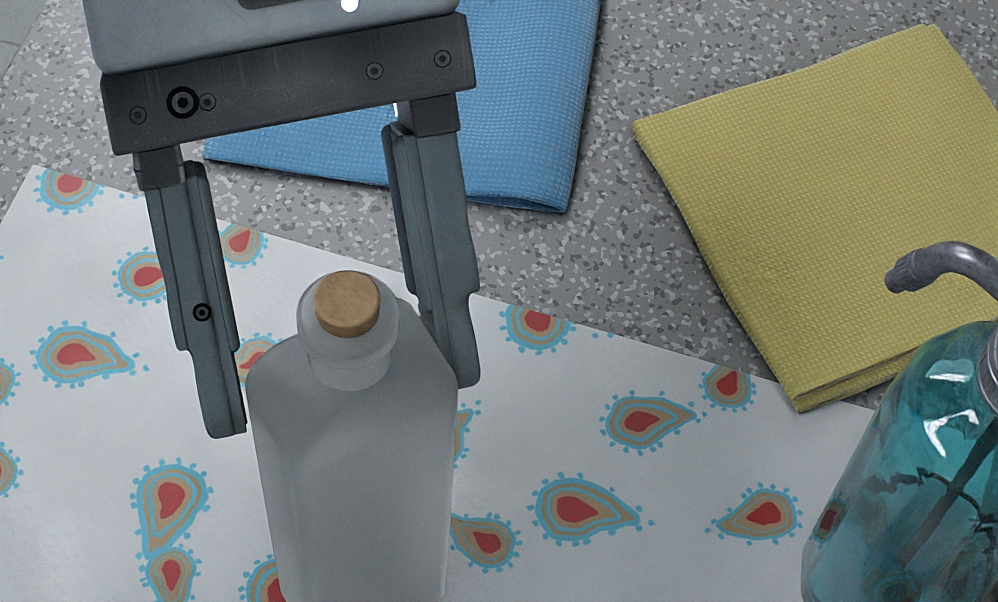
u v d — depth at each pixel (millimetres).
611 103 714
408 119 457
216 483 617
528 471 625
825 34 739
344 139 692
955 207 683
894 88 714
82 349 643
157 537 605
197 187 445
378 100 439
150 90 426
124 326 649
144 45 423
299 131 693
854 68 718
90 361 640
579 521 615
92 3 419
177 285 449
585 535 612
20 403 630
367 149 688
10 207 674
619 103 714
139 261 664
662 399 642
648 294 667
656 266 673
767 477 627
